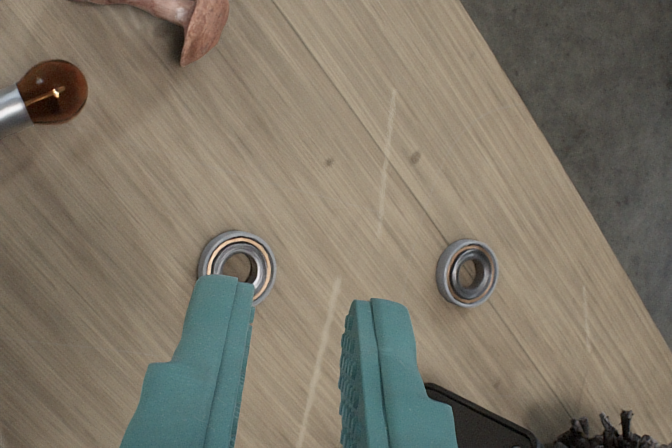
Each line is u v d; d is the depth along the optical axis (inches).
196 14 10.62
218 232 12.52
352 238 13.58
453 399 13.49
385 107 13.65
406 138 13.89
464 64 14.30
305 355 13.37
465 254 14.30
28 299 11.30
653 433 17.44
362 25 13.33
